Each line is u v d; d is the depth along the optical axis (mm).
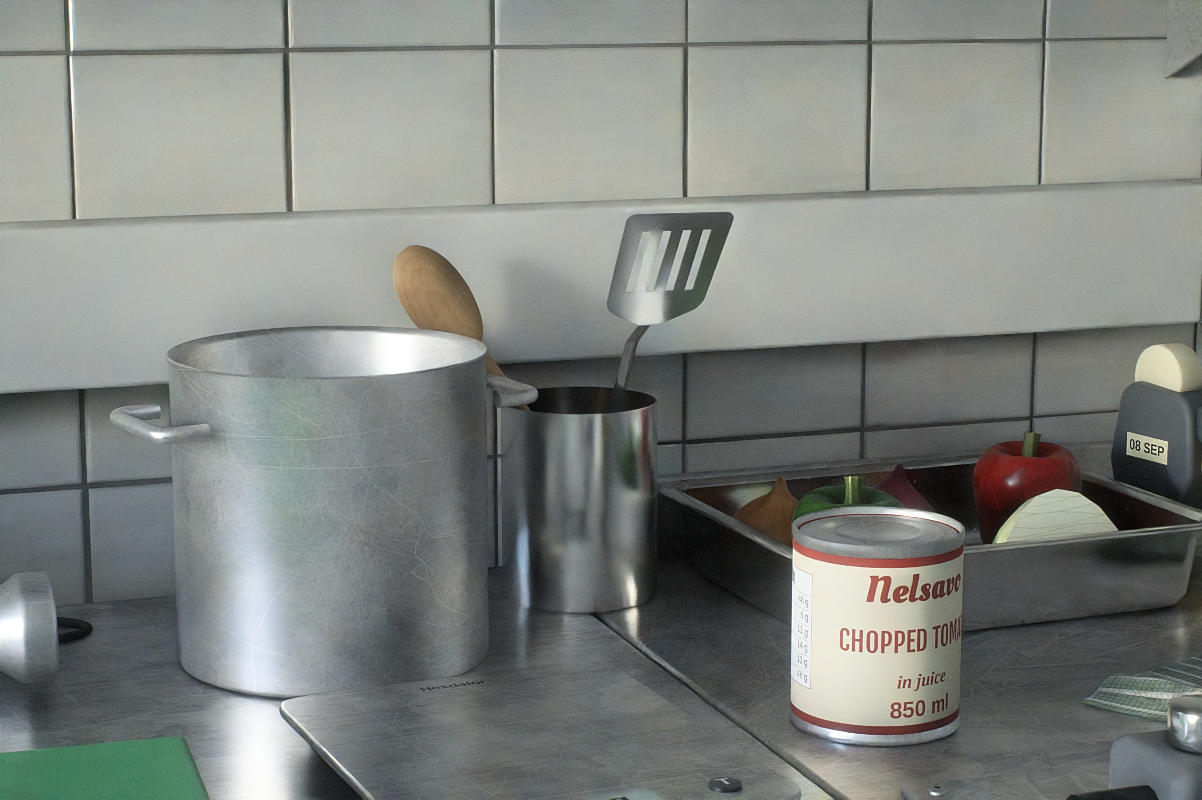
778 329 1783
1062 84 1888
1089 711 1446
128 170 1653
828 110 1823
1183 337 1966
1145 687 1459
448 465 1477
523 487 1658
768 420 1851
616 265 1546
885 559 1361
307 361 1622
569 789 1240
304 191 1697
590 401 1741
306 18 1677
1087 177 1910
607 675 1436
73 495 1678
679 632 1614
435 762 1282
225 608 1471
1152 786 1135
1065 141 1897
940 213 1812
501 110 1736
